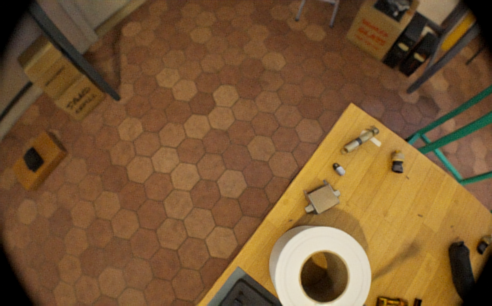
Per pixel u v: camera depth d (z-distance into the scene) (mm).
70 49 969
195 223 1226
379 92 1479
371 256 445
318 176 496
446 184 490
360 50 1584
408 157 510
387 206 476
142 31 1630
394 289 424
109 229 1209
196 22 1653
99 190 1274
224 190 1280
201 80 1496
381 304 403
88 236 1195
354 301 329
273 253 416
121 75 1511
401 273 434
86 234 1199
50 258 1149
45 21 791
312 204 455
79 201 1252
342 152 506
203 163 1326
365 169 501
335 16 1683
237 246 1194
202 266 1163
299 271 343
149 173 1307
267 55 1560
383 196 483
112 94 1362
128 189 1278
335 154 511
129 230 1210
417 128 1403
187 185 1288
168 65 1533
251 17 1668
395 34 1322
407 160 507
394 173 498
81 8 1444
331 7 1713
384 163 505
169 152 1346
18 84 1292
